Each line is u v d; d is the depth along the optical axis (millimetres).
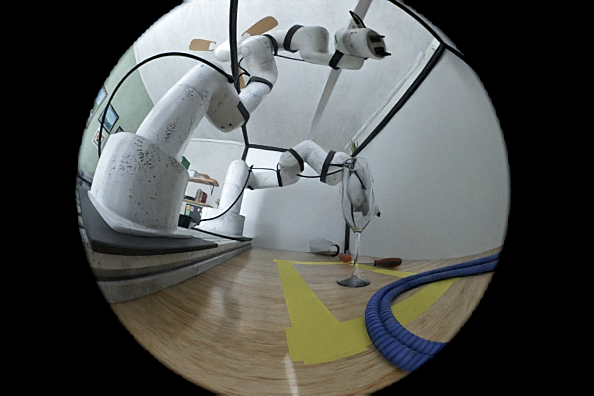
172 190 96
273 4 306
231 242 275
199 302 67
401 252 336
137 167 56
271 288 145
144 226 60
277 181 576
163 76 773
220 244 207
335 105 1506
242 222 429
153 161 70
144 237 53
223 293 100
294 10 390
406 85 810
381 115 1343
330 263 364
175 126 101
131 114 702
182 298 60
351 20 130
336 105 1503
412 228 316
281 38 199
